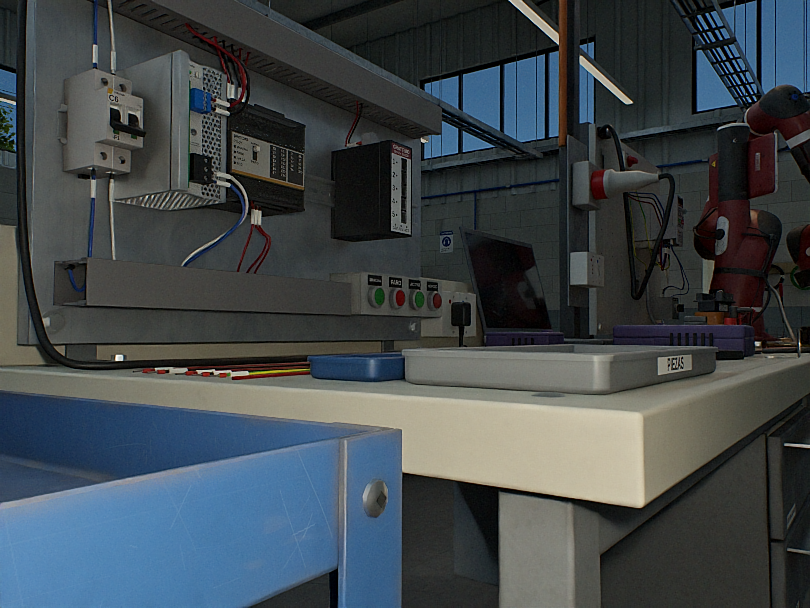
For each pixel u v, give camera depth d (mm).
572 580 326
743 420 477
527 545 338
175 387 459
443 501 3808
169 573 159
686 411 346
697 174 7100
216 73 668
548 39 8102
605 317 1862
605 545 386
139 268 639
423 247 9005
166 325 722
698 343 1024
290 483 191
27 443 358
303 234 895
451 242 8760
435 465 341
